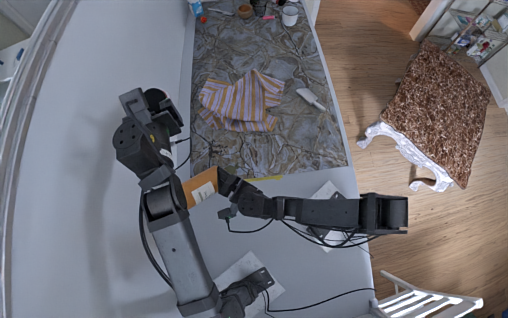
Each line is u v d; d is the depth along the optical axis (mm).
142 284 452
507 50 1680
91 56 367
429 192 1611
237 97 933
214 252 741
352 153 1715
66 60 298
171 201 323
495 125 1843
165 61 795
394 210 393
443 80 1319
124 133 304
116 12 447
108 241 371
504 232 1472
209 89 936
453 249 1450
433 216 1546
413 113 1220
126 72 510
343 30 2159
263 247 751
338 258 738
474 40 1888
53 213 251
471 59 1963
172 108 423
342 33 2143
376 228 376
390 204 402
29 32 607
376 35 2159
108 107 430
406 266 1424
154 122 403
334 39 2108
